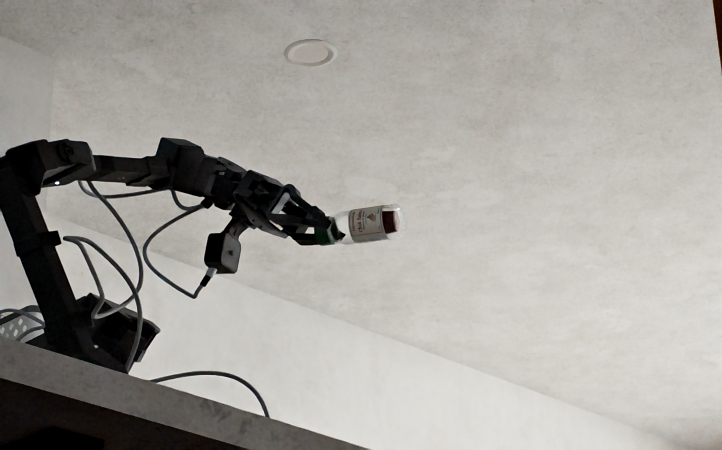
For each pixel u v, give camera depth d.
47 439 1.678
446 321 6.032
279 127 4.824
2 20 4.344
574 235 5.439
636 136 4.886
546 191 5.175
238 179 2.314
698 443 7.149
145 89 4.639
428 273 5.682
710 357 6.332
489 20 4.357
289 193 2.247
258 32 4.396
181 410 1.689
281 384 5.715
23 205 2.068
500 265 5.631
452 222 5.353
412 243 5.482
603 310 5.955
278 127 4.824
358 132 4.852
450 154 4.968
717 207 5.276
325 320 5.965
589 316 6.000
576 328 6.092
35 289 2.084
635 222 5.362
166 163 2.271
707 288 5.798
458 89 4.650
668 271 5.679
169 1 4.272
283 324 5.817
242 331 5.675
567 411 6.723
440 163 5.016
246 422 1.742
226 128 4.827
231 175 2.307
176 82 4.608
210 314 5.603
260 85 4.624
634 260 5.603
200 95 4.668
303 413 5.739
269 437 1.757
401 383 6.122
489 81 4.616
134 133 4.849
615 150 4.956
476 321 6.033
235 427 1.730
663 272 5.685
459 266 5.635
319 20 4.350
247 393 5.596
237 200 2.254
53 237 2.075
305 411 5.749
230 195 2.303
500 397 6.473
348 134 4.861
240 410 1.742
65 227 5.312
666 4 4.304
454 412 6.264
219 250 2.289
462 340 6.183
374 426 5.952
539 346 6.236
